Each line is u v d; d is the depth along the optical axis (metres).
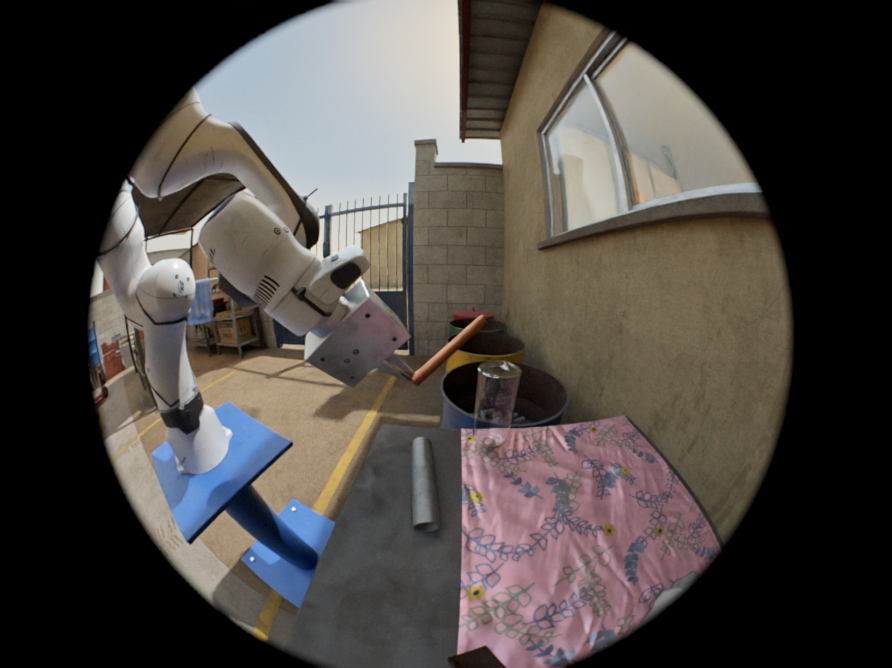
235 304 2.497
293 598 0.181
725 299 0.134
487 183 1.895
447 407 0.636
